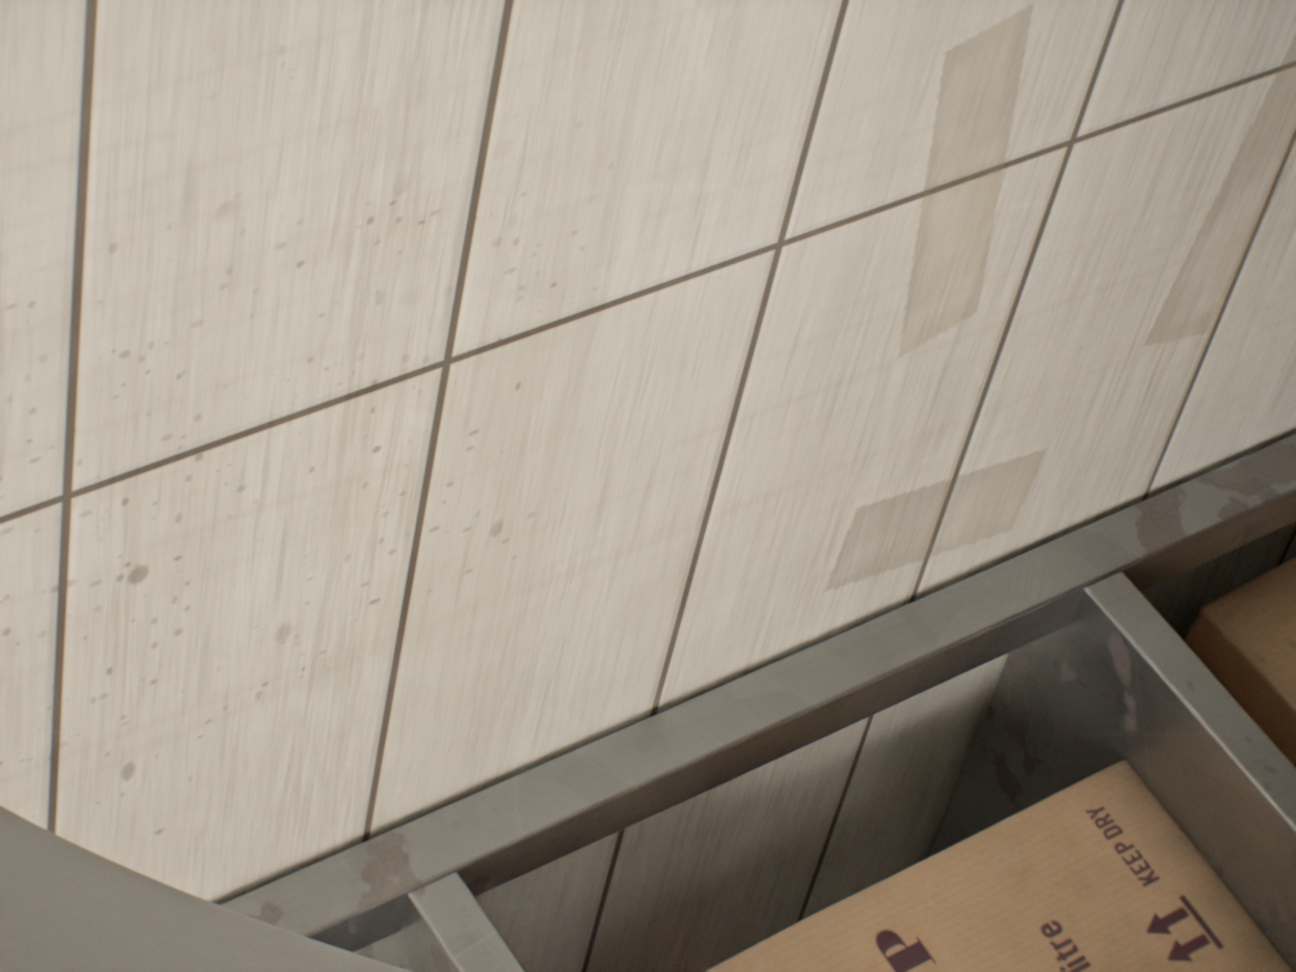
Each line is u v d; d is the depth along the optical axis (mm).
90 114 882
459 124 984
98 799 1130
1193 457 1486
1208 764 1392
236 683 1131
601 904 1442
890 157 1145
